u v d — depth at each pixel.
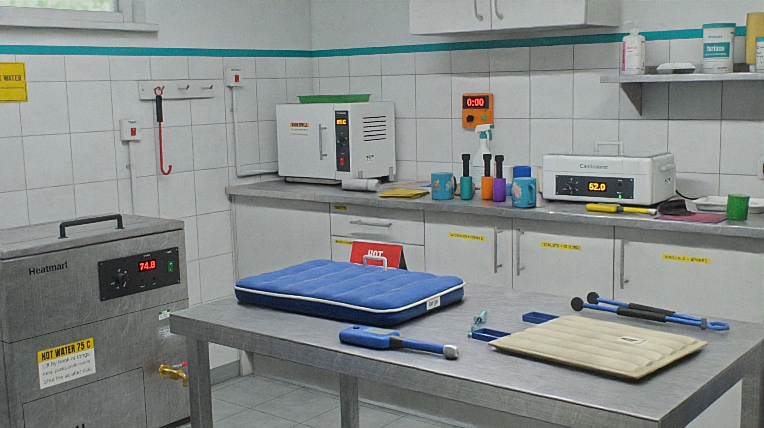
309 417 3.756
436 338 1.724
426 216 3.508
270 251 4.078
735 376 1.555
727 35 3.145
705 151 3.389
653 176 3.160
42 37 3.411
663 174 3.228
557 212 3.111
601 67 3.602
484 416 3.540
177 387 3.308
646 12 3.468
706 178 3.399
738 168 3.322
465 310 1.929
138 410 3.178
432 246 3.509
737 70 3.273
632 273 3.008
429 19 3.718
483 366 1.548
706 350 1.607
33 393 2.856
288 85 4.437
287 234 3.996
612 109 3.596
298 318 1.896
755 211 2.966
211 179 4.097
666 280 2.938
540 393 1.408
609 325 1.703
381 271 2.109
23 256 2.803
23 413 2.834
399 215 3.590
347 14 4.386
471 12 3.589
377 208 3.656
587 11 3.306
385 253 2.258
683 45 3.389
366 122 4.040
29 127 3.388
